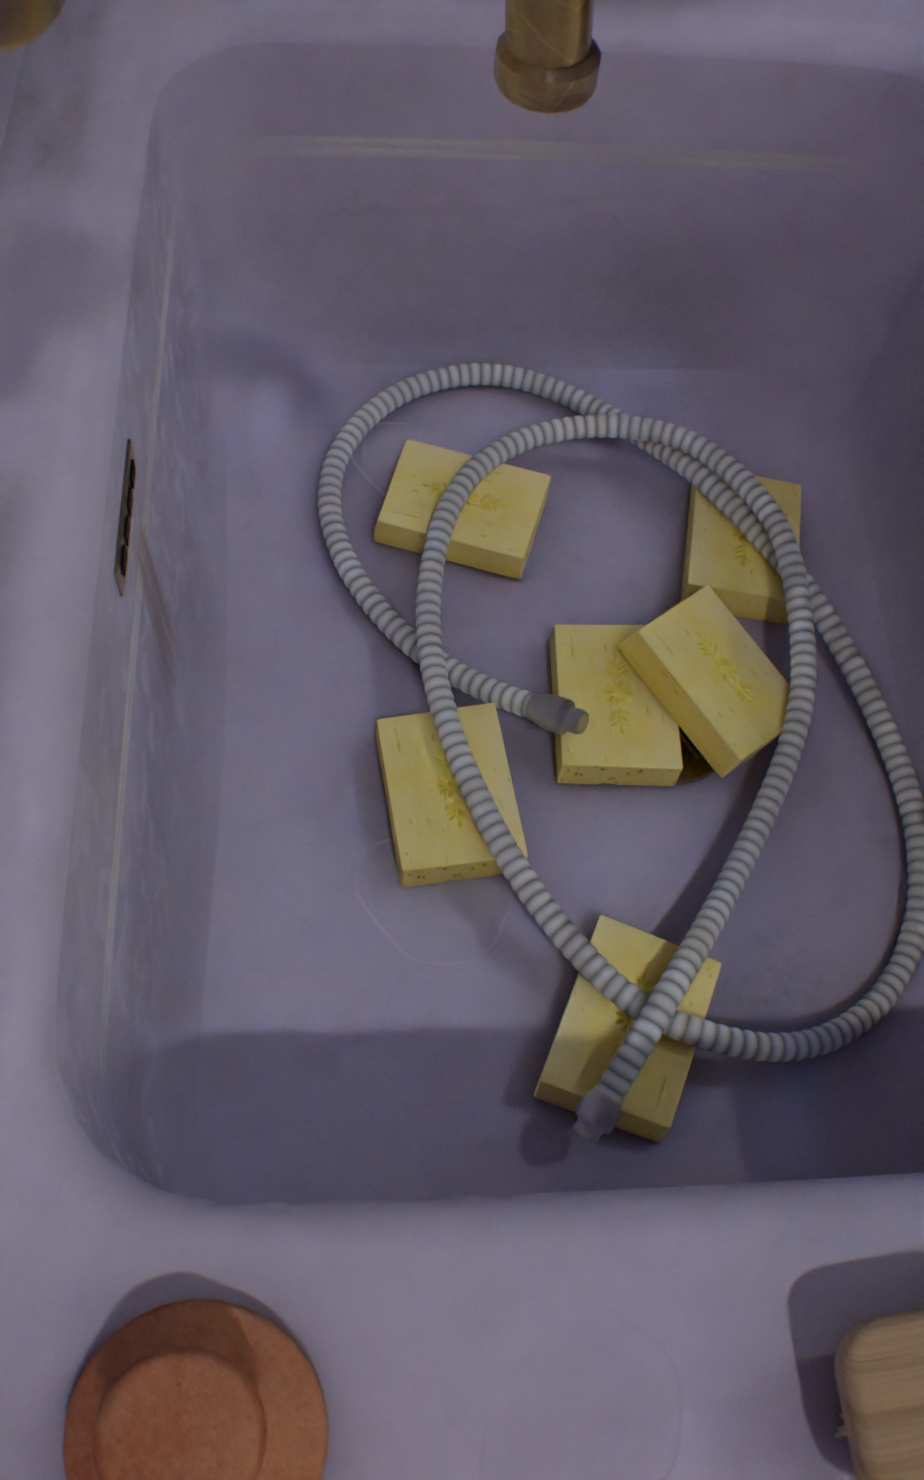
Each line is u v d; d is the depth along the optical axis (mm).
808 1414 379
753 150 773
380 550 826
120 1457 320
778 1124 670
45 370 553
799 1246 402
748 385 907
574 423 834
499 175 783
